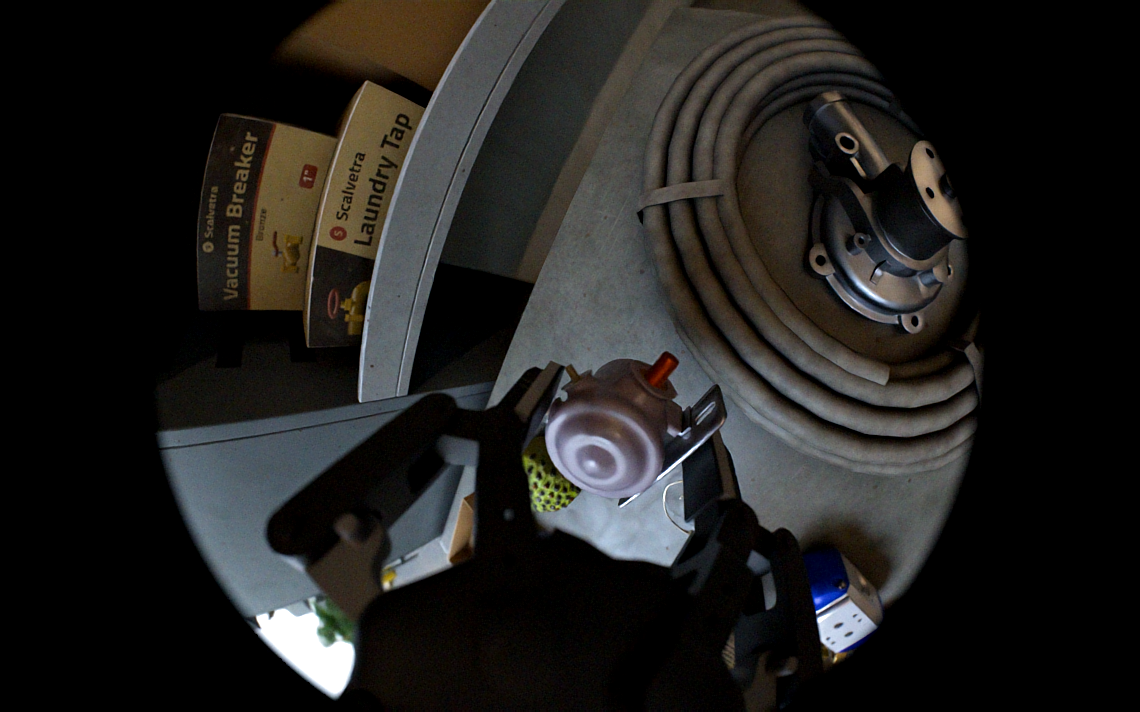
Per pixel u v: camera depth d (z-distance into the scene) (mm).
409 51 124
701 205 155
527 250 469
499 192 358
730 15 137
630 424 87
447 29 127
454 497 475
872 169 88
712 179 150
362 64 115
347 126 126
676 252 173
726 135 137
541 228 463
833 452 116
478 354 421
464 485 415
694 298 166
